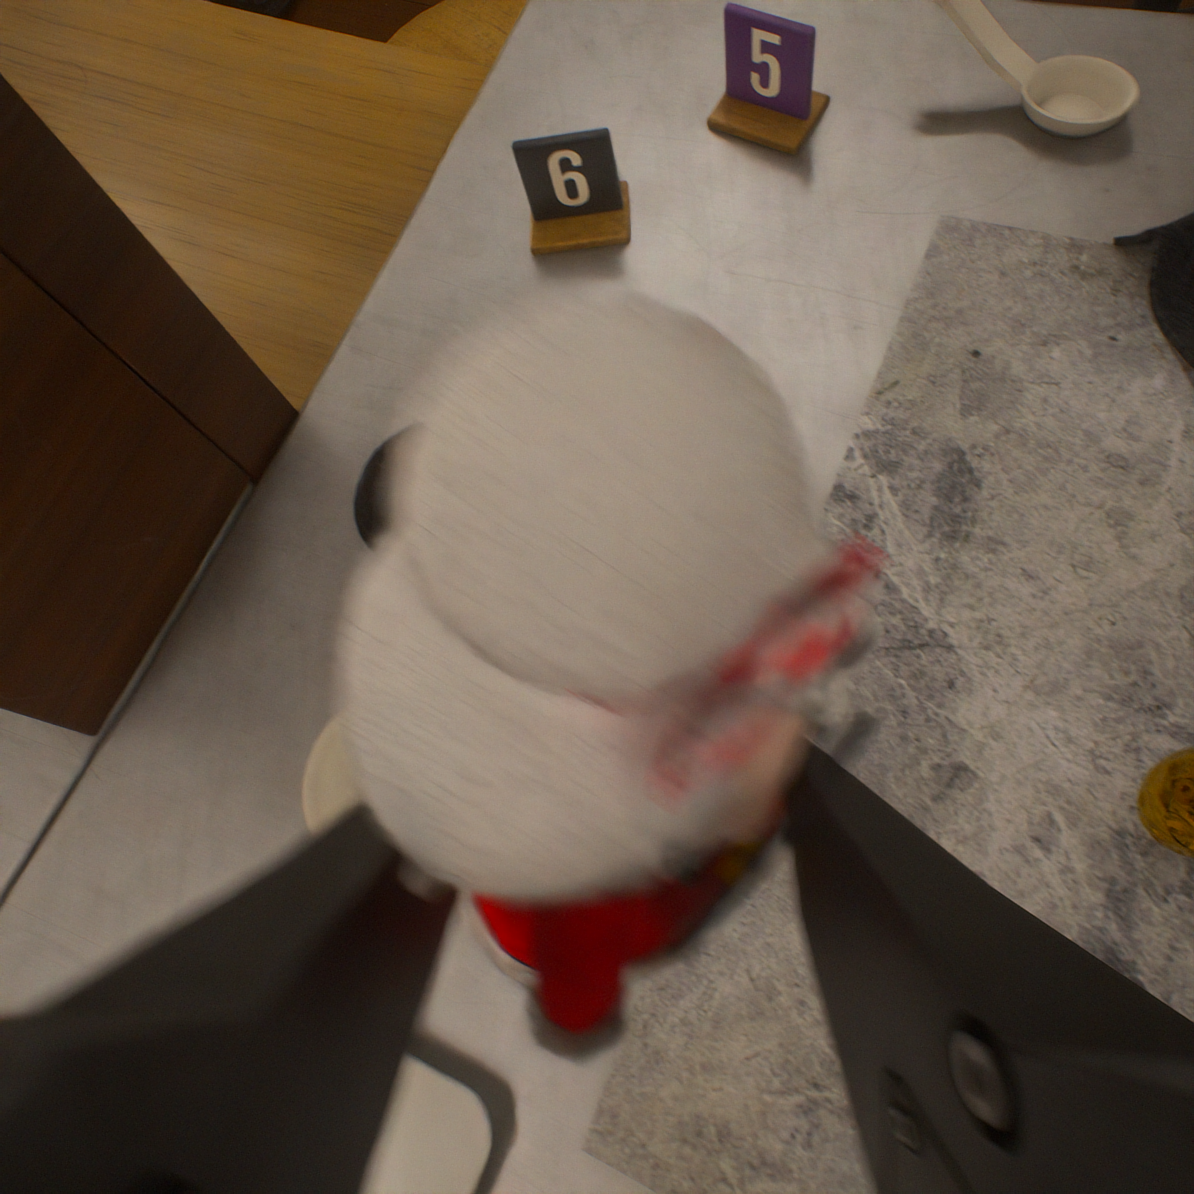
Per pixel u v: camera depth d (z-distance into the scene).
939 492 0.472
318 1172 0.084
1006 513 0.462
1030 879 0.404
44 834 0.492
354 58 0.811
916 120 0.556
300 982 0.076
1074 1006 0.072
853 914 0.096
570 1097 0.406
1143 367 0.477
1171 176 0.515
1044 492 0.463
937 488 0.472
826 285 0.528
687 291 0.542
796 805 0.073
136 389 0.450
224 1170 0.068
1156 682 0.424
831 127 0.565
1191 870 0.397
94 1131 0.054
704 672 0.053
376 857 0.091
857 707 0.441
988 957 0.078
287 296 0.734
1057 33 0.560
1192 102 0.529
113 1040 0.054
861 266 0.528
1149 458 0.461
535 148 0.518
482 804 0.062
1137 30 0.551
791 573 0.052
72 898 0.473
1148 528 0.449
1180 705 0.420
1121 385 0.476
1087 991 0.074
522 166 0.529
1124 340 0.484
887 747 0.432
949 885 0.088
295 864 0.089
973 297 0.507
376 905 0.090
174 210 0.783
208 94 0.823
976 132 0.546
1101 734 0.420
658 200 0.568
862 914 0.093
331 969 0.081
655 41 0.612
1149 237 0.480
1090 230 0.512
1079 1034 0.070
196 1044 0.063
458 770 0.062
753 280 0.537
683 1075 0.400
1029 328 0.495
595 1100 0.404
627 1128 0.396
